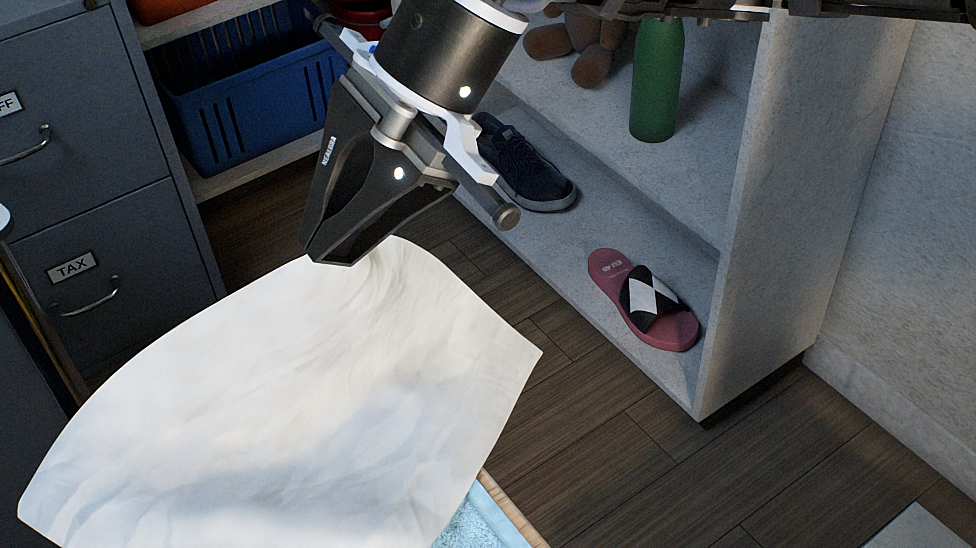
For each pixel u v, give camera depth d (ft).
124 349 5.990
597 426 5.526
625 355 5.875
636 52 4.634
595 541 5.018
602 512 5.136
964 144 4.177
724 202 4.590
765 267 4.609
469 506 1.778
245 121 6.690
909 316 4.908
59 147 4.949
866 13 1.739
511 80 5.375
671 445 5.414
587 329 6.044
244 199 7.064
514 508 1.786
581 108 5.164
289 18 7.490
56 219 5.177
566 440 5.467
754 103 3.749
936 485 5.167
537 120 7.096
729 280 4.457
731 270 4.410
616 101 5.195
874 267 4.958
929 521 3.330
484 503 1.781
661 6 1.718
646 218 6.319
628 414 5.575
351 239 1.635
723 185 4.676
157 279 5.817
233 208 6.998
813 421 5.489
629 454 5.384
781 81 3.726
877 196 4.724
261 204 7.017
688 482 5.243
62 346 3.009
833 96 4.041
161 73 7.120
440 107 1.449
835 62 3.889
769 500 5.145
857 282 5.111
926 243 4.601
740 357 5.062
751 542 4.978
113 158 5.171
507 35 1.426
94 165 5.127
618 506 5.157
